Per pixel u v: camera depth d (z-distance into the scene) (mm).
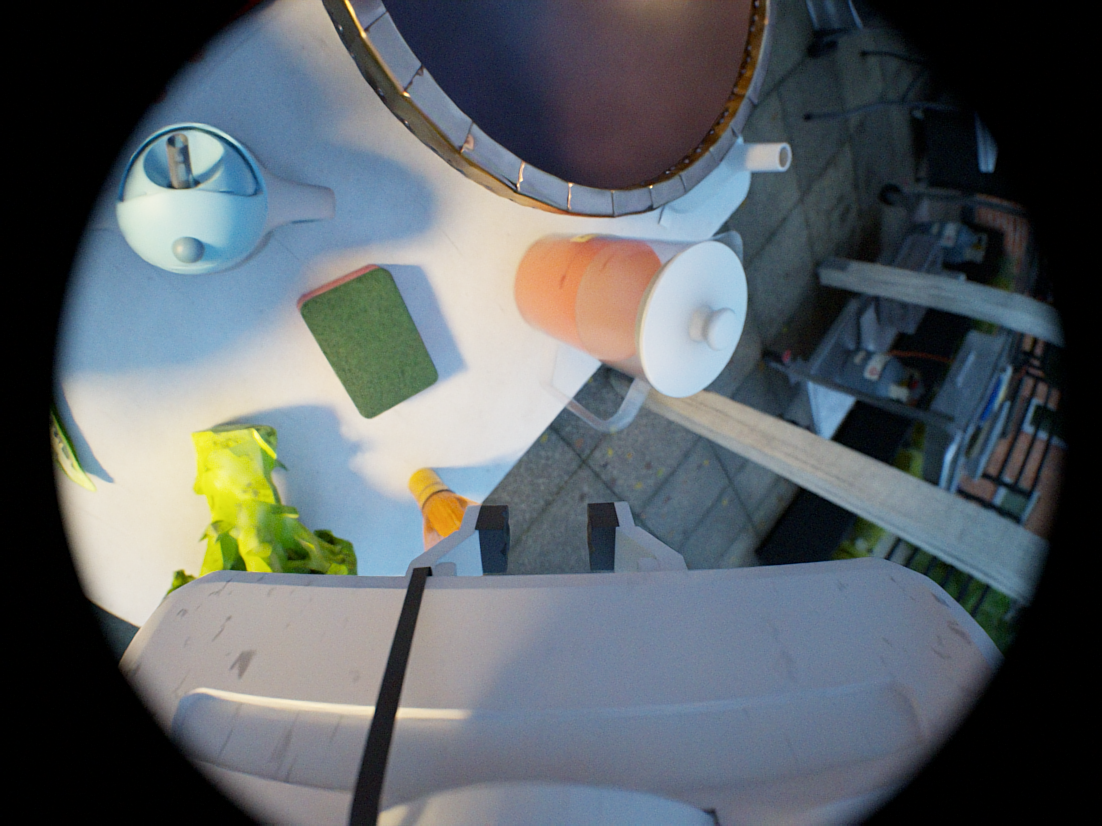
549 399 456
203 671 80
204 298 260
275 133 250
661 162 284
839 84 1736
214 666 81
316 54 245
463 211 339
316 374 319
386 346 310
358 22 148
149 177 143
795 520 2864
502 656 88
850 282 1954
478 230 351
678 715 77
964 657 74
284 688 78
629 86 313
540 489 1544
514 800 51
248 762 65
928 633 85
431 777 67
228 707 75
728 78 284
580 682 82
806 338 2293
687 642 90
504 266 375
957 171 2239
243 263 241
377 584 107
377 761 57
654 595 103
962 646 77
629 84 313
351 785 64
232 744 68
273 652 86
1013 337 1559
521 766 69
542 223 381
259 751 68
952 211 3185
